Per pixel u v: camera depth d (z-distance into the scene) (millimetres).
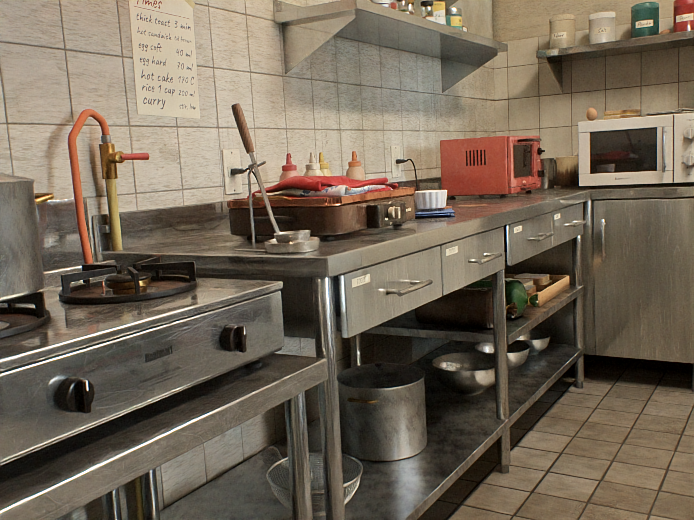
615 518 1975
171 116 1819
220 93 1973
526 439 2540
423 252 1694
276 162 2188
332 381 1402
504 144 2690
